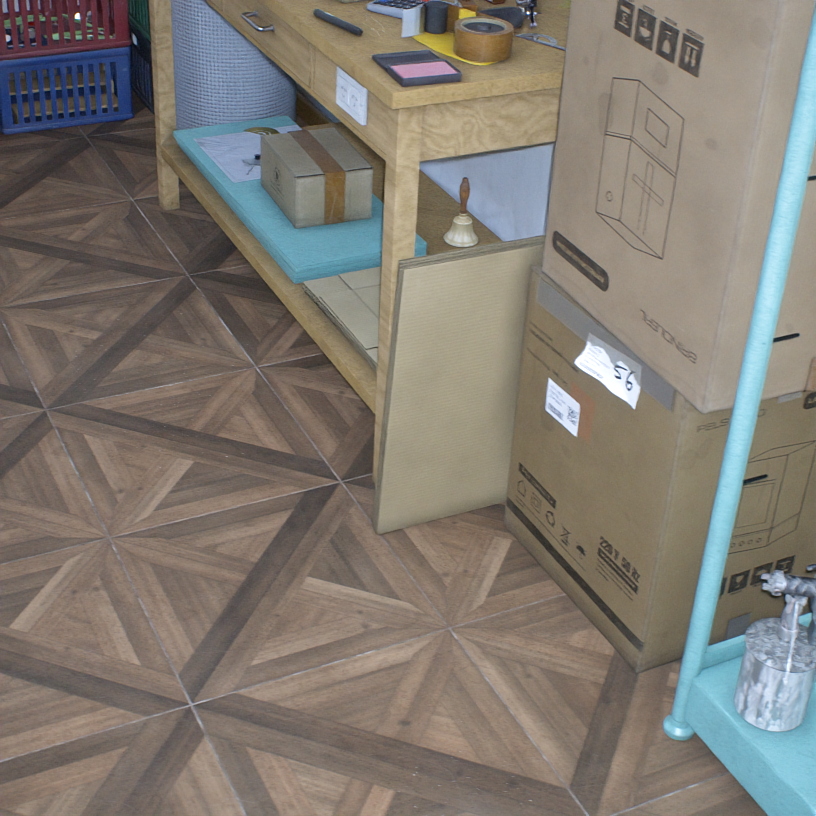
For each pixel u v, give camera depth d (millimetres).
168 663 2433
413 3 2733
